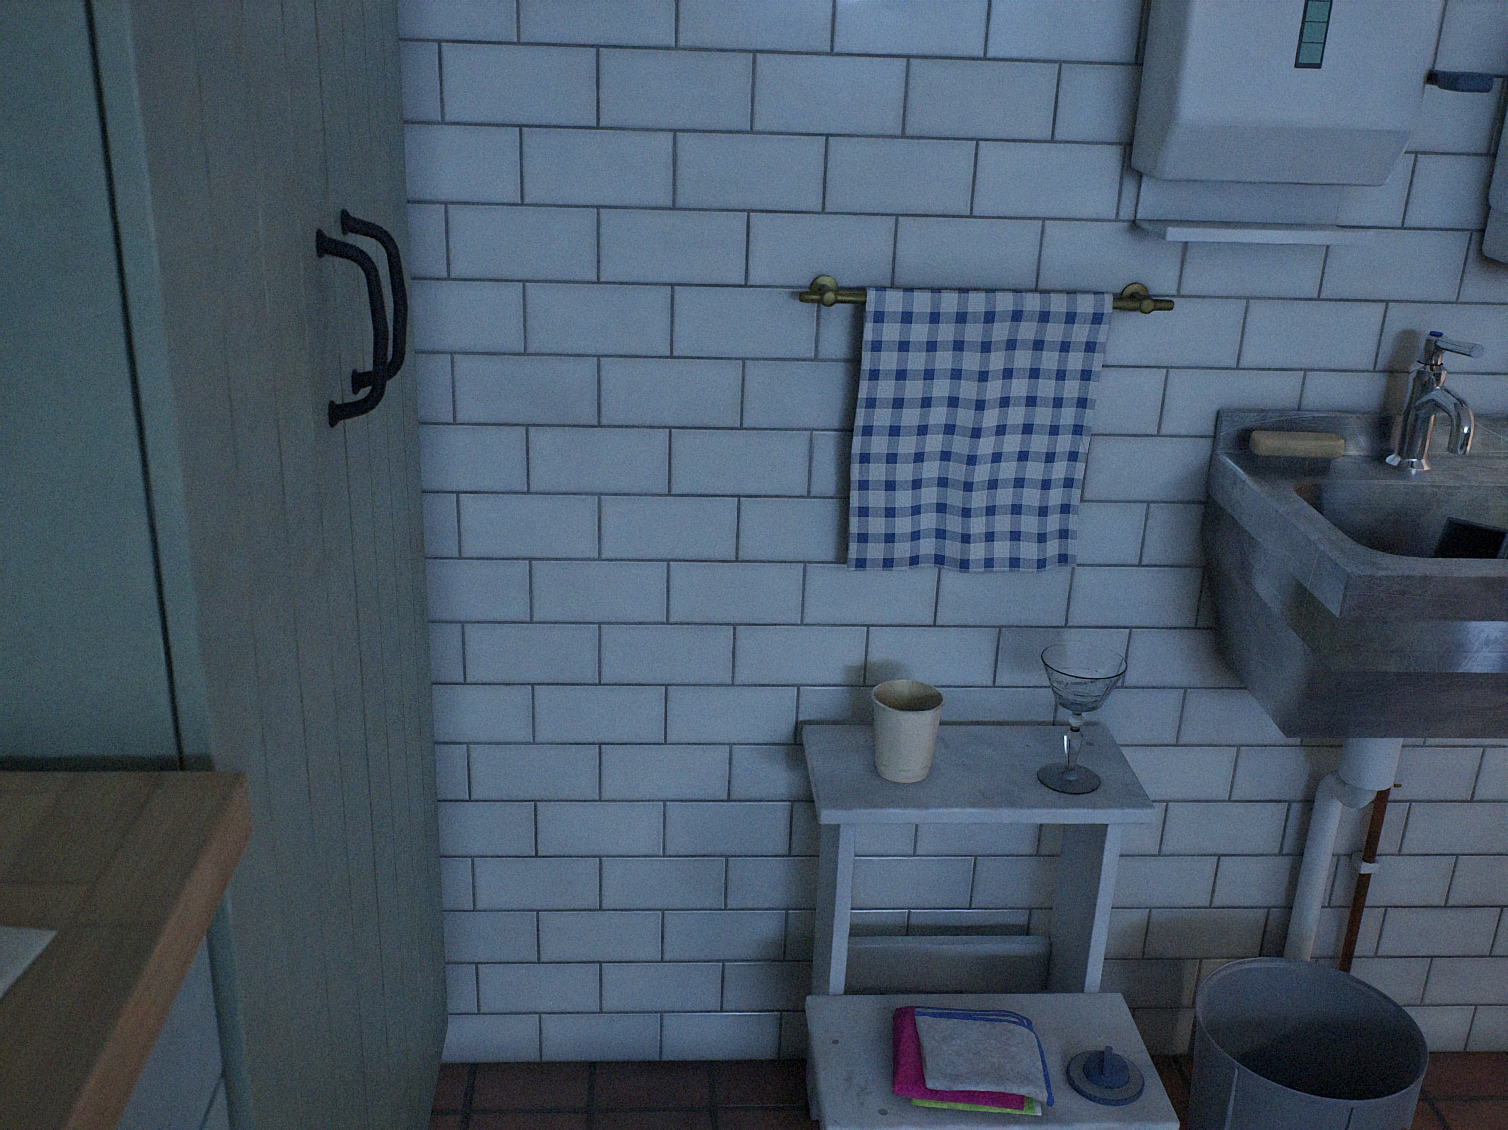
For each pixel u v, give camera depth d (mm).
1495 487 1601
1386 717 1523
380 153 1342
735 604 1712
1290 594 1470
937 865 1861
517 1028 1918
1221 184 1556
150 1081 757
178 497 786
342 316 1184
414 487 1556
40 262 734
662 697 1752
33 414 763
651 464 1644
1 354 750
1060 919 1811
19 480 775
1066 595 1732
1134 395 1646
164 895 709
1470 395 1668
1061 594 1731
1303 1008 1759
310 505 1079
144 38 717
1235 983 1745
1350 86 1412
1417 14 1391
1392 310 1626
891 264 1576
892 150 1532
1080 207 1565
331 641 1156
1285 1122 1564
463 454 1627
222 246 851
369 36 1285
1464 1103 1930
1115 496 1689
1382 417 1655
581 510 1659
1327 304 1619
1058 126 1532
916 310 1541
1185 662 1774
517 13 1462
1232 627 1685
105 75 706
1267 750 1826
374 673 1339
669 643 1726
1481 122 1556
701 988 1911
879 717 1615
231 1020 912
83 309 744
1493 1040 2017
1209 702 1796
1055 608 1738
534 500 1652
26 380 756
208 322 826
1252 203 1566
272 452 969
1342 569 1356
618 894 1850
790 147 1525
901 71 1503
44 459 772
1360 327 1631
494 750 1765
